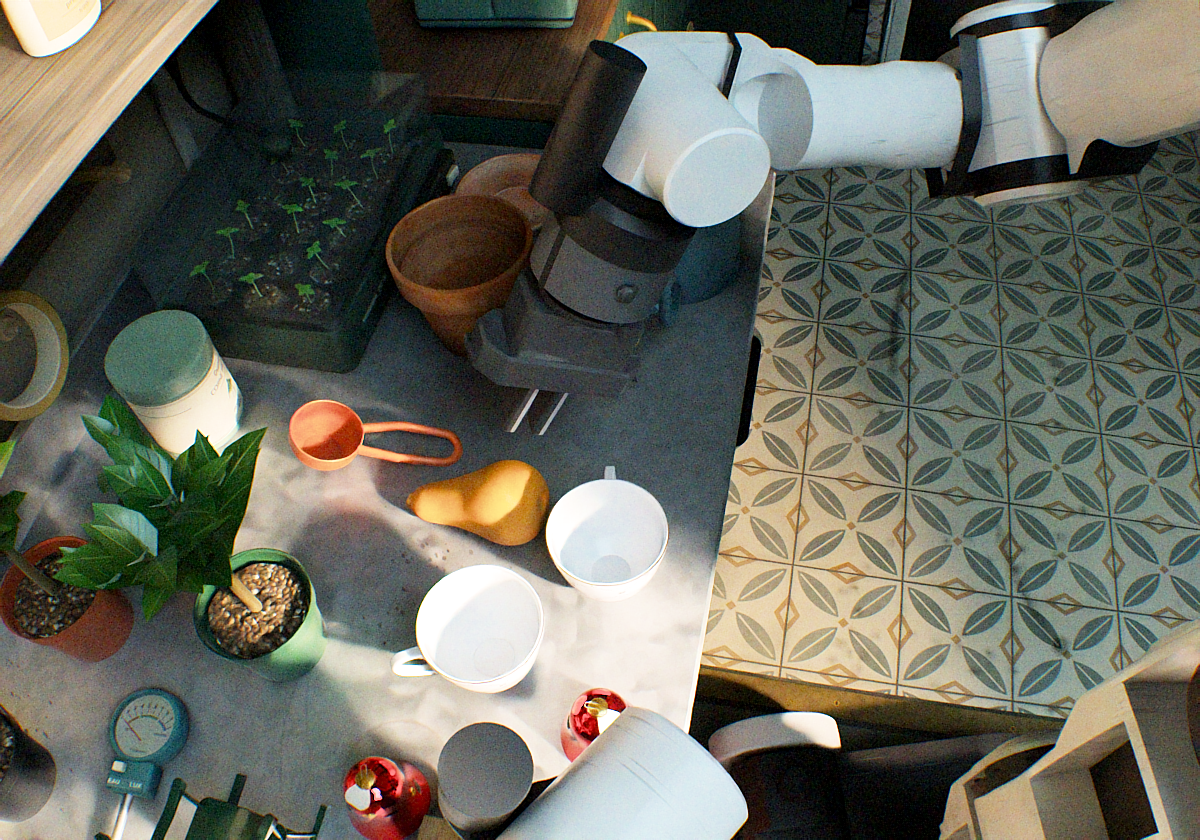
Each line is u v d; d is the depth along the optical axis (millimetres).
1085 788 733
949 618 1594
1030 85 564
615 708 618
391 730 671
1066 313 1992
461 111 1079
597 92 485
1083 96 523
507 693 684
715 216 518
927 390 1887
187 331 778
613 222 534
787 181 2286
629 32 1340
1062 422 1823
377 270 883
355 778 589
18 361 788
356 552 760
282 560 686
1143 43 465
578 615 718
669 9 1671
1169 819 567
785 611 1621
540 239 581
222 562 561
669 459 799
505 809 313
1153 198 2204
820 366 1938
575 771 339
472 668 686
